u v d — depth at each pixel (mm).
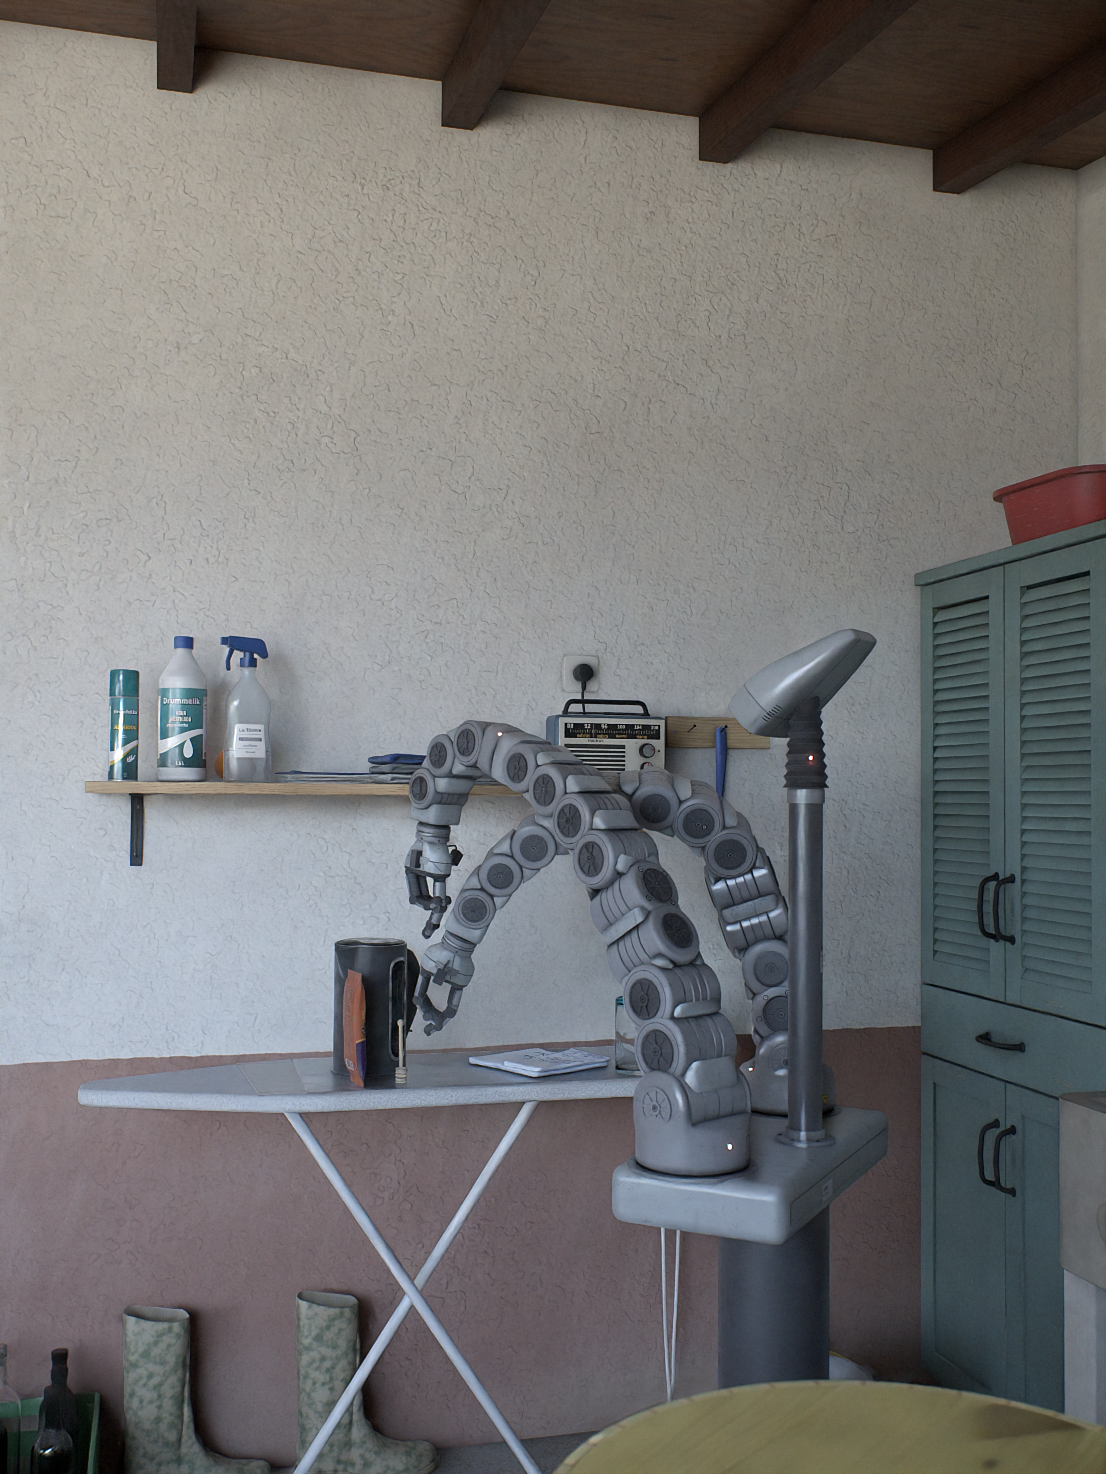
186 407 2998
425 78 3148
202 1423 2946
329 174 3091
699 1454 1075
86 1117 2904
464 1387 3090
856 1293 3337
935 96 3155
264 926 3008
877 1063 3369
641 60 3017
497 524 3166
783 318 3362
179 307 3000
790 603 3345
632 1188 2034
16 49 2930
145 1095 2464
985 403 3497
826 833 3352
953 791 3270
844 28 2611
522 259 3199
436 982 2435
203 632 2993
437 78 3146
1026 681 2994
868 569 3401
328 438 3074
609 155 3260
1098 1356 2509
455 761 2432
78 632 2928
